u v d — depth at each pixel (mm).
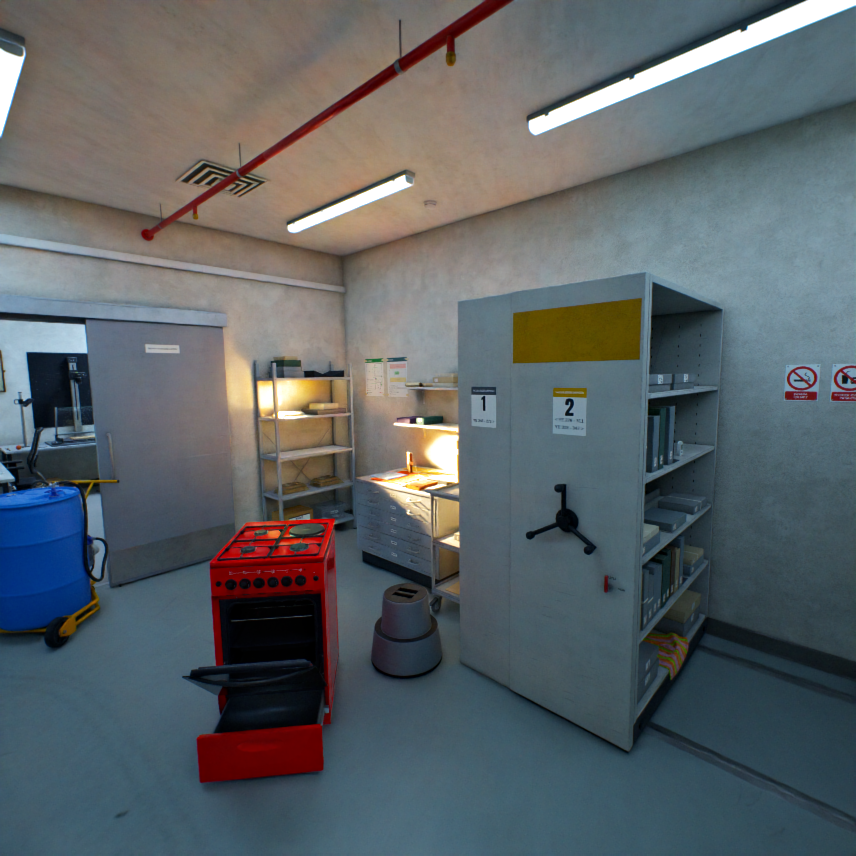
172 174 3082
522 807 1818
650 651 2312
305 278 4929
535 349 2184
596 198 3264
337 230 4313
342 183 3262
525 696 2402
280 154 2825
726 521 2896
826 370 2511
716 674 2600
